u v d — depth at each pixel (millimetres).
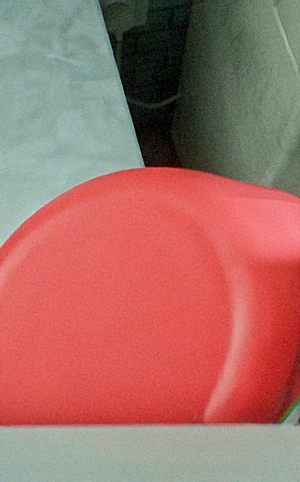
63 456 52
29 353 117
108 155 368
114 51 1096
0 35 390
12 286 121
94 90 381
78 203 119
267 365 102
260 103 796
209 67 966
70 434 58
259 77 781
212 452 53
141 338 109
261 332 102
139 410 106
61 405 112
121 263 114
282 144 761
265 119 791
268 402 104
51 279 118
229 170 977
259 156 839
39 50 388
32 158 365
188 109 1135
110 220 116
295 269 111
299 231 119
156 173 116
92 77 384
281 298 105
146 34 1076
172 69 1182
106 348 111
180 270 109
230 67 875
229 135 942
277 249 109
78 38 392
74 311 115
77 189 121
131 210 115
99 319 113
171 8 1034
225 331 103
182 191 112
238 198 113
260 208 115
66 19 397
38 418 113
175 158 1322
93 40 393
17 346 118
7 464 51
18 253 122
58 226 120
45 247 120
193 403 102
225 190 113
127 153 369
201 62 1000
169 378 105
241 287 103
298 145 753
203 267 107
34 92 379
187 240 110
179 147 1261
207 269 107
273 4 701
